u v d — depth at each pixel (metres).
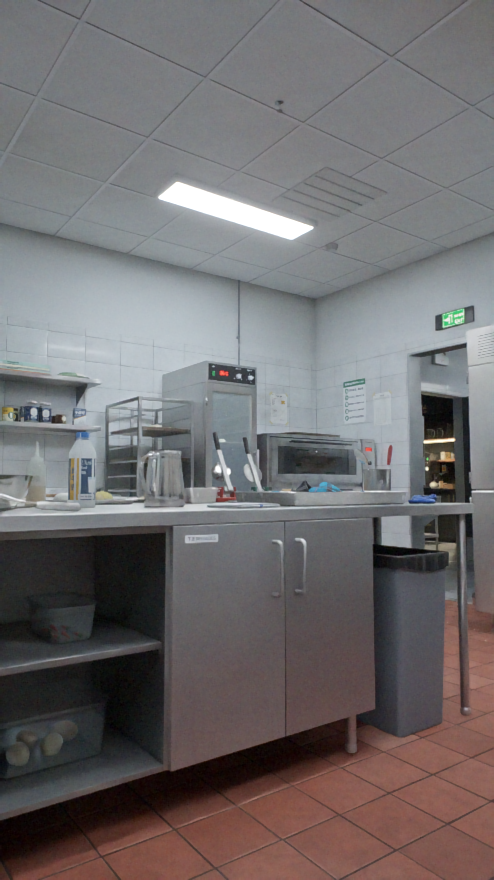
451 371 7.704
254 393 4.936
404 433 5.352
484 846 1.553
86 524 1.541
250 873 1.443
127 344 5.107
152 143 3.511
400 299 5.461
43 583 1.993
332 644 1.999
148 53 2.778
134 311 5.165
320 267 5.481
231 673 1.764
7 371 4.248
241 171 3.814
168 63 2.844
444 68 2.881
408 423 5.313
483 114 3.233
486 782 1.891
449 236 4.806
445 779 1.911
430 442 11.368
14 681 1.920
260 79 2.959
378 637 2.310
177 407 4.838
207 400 4.651
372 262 5.362
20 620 1.943
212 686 1.724
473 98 3.103
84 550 2.081
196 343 5.507
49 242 4.774
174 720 1.648
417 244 4.963
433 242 4.924
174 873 1.445
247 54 2.789
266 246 5.005
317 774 1.943
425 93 3.064
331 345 6.171
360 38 2.686
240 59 2.821
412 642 2.273
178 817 1.689
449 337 5.016
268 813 1.711
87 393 4.874
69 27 2.624
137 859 1.500
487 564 3.803
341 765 2.007
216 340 5.637
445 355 7.598
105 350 4.988
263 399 5.913
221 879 1.421
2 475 1.653
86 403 4.863
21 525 1.448
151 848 1.545
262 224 4.474
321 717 1.951
